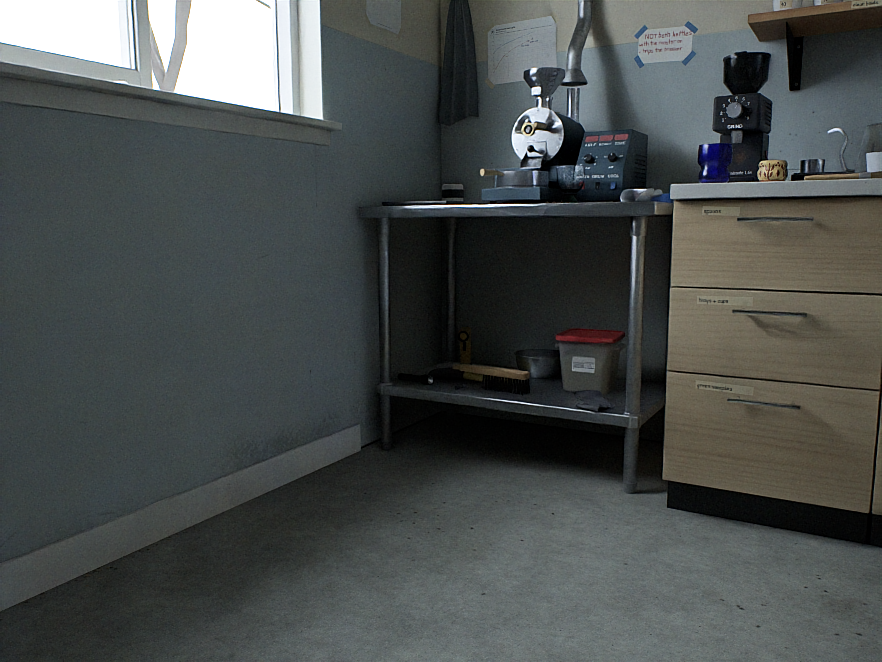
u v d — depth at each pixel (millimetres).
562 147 2442
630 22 2598
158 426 1909
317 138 2349
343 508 2134
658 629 1494
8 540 1590
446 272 3002
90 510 1756
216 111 1989
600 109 2688
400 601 1609
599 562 1789
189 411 1994
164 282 1894
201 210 1982
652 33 2564
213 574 1737
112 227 1754
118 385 1798
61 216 1642
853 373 1794
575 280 2818
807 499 1881
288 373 2327
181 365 1960
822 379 1829
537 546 1878
